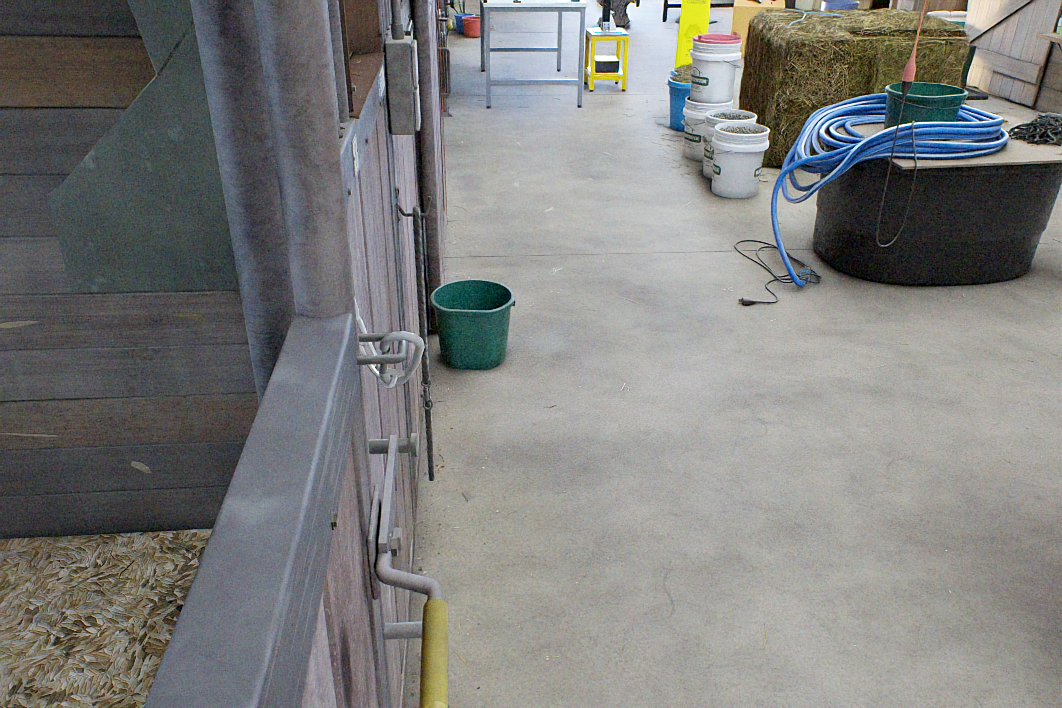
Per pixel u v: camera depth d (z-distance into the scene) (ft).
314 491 1.631
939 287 12.529
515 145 19.361
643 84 25.639
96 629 6.615
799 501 8.083
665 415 9.385
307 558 1.546
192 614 1.322
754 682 6.232
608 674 6.275
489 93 22.441
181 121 4.097
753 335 11.115
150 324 6.700
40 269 6.430
